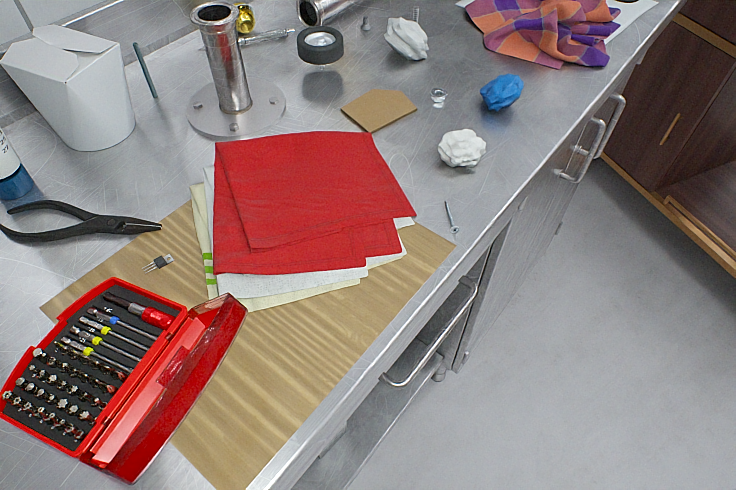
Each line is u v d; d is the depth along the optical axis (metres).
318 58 0.623
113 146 0.566
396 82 0.647
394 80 0.650
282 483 0.360
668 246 1.627
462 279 0.598
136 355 0.396
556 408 1.291
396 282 0.451
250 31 0.714
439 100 0.618
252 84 0.633
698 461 1.211
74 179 0.533
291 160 0.528
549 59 0.681
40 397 0.372
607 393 1.316
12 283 0.450
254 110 0.599
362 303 0.437
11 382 0.377
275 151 0.530
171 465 0.354
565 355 1.384
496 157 0.558
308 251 0.459
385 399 1.099
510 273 1.036
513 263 0.995
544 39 0.679
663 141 1.445
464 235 0.487
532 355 1.383
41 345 0.395
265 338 0.416
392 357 0.437
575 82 0.649
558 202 1.084
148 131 0.583
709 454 1.221
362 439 1.045
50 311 0.431
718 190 1.589
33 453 0.358
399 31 0.653
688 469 1.199
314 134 0.543
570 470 1.197
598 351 1.392
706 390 1.323
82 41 0.513
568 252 1.609
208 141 0.573
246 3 0.767
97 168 0.544
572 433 1.251
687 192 1.582
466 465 1.203
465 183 0.532
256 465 0.353
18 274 0.456
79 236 0.484
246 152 0.521
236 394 0.385
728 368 1.362
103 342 0.402
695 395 1.314
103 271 0.457
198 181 0.532
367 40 0.712
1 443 0.363
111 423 0.355
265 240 0.462
